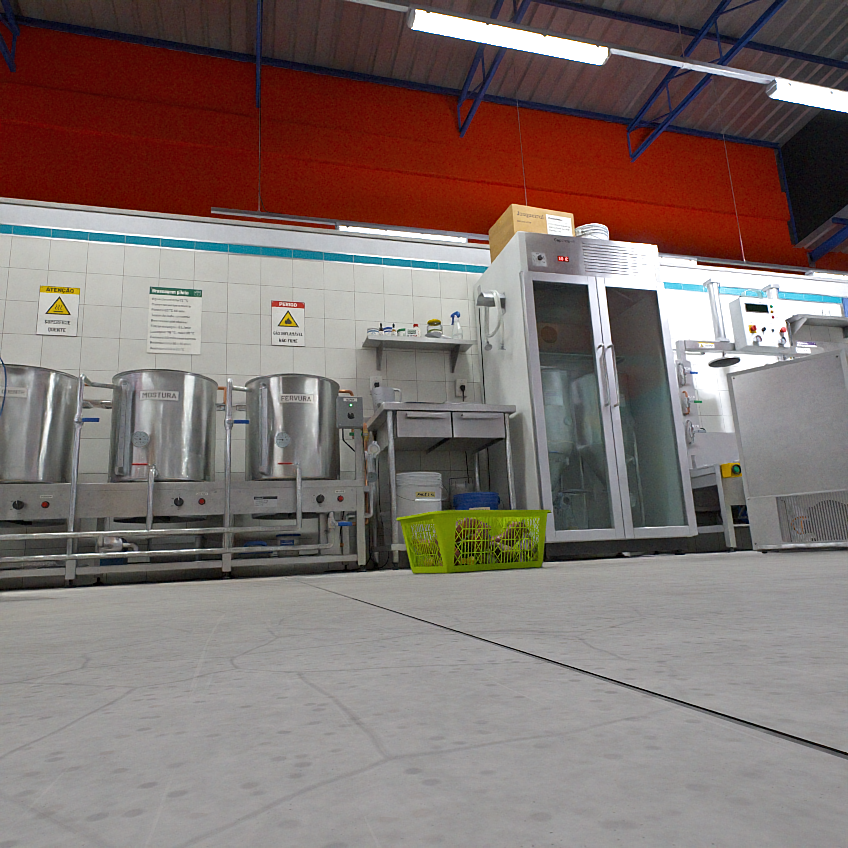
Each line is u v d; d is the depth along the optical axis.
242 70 7.476
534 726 0.204
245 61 7.505
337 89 7.777
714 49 7.838
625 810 0.136
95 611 0.932
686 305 4.784
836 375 2.657
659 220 8.738
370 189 7.602
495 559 2.227
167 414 2.949
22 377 2.818
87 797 0.159
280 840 0.129
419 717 0.223
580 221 8.361
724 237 9.001
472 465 4.027
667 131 9.142
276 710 0.244
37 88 6.689
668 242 8.697
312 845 0.126
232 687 0.295
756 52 7.928
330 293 4.015
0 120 6.538
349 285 4.063
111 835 0.136
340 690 0.276
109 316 3.614
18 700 0.289
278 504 2.964
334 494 3.046
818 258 9.260
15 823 0.145
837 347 5.074
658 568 1.576
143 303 3.682
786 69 8.222
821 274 6.996
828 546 2.742
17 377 2.809
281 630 0.538
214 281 3.826
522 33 3.546
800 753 0.166
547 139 8.507
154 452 2.894
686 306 4.782
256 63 7.186
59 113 6.696
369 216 7.520
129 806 0.152
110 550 2.807
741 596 0.652
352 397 3.131
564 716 0.215
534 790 0.149
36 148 6.620
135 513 2.788
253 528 2.805
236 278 3.868
